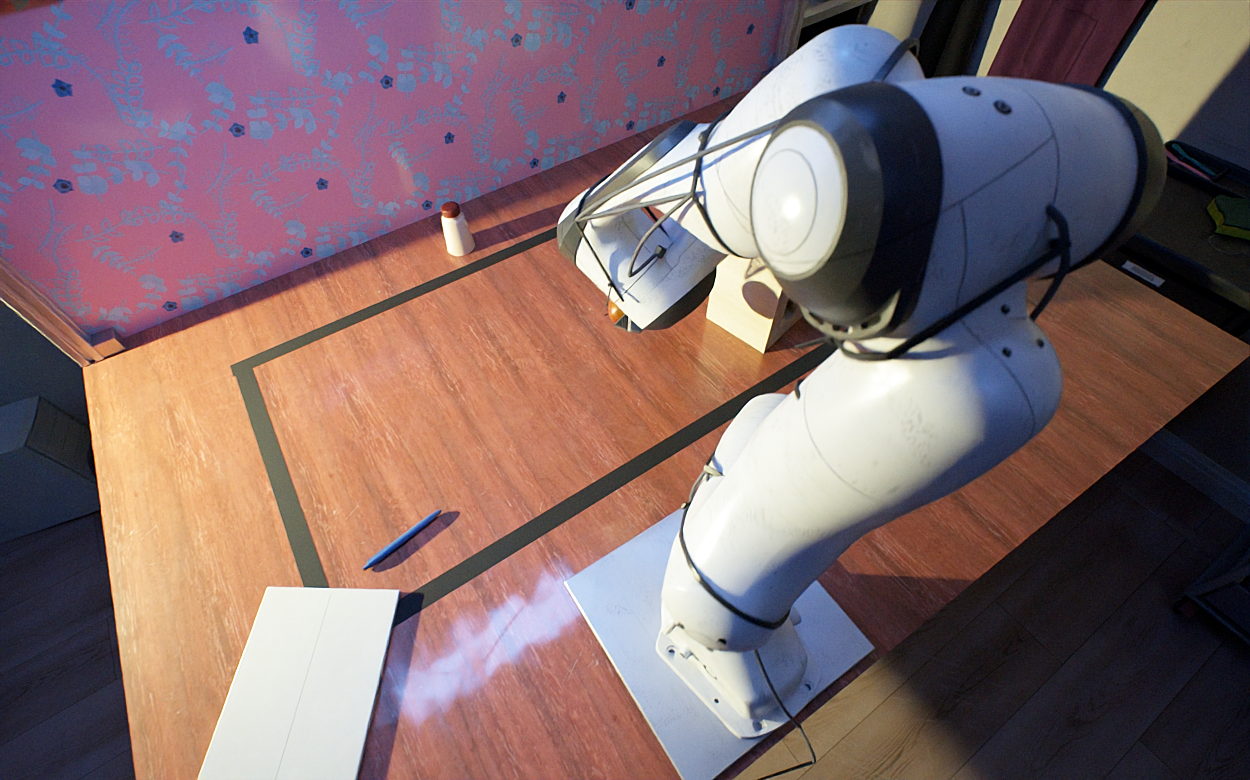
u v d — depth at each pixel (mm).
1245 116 1353
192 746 766
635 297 654
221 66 986
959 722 1471
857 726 1475
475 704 781
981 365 289
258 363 1146
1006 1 1634
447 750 752
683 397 1057
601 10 1278
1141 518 1757
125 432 1063
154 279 1157
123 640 849
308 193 1205
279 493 977
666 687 772
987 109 261
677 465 977
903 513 377
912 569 861
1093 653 1549
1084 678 1516
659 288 644
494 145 1359
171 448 1039
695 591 473
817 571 458
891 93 258
